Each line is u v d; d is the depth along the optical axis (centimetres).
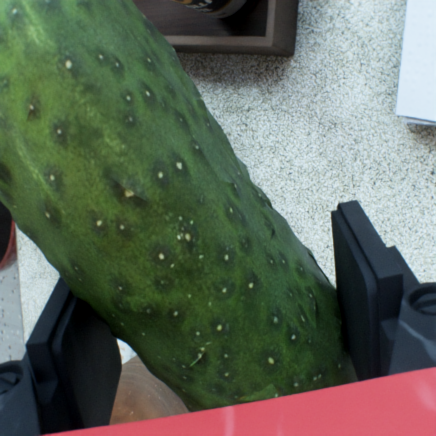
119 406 42.5
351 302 12.1
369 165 38.4
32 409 8.8
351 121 38.8
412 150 36.7
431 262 36.6
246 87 43.1
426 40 33.2
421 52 33.5
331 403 6.6
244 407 6.9
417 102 33.9
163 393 41.9
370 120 38.1
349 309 12.5
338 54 38.9
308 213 41.2
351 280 11.7
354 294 11.6
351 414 6.3
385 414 6.1
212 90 44.8
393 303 10.0
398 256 12.1
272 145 42.3
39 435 8.2
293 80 40.9
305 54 40.2
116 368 14.1
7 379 9.9
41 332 10.6
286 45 39.0
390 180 37.7
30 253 58.8
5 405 9.0
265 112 42.4
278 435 6.2
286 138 41.6
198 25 44.3
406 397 6.4
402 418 6.0
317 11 39.4
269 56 41.8
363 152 38.5
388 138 37.5
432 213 36.3
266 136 42.5
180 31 45.2
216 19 43.3
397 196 37.5
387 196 37.9
